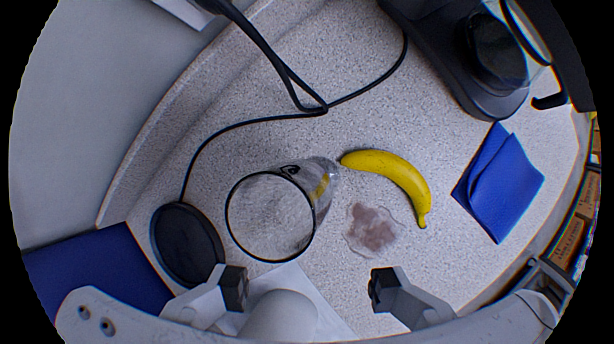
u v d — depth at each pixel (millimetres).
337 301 339
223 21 237
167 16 170
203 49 258
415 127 298
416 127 297
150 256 415
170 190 384
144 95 241
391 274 91
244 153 348
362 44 301
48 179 155
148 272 411
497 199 263
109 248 353
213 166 360
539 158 249
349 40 304
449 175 292
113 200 324
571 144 213
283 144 335
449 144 289
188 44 230
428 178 299
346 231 327
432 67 284
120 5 111
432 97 289
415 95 294
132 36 155
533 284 846
